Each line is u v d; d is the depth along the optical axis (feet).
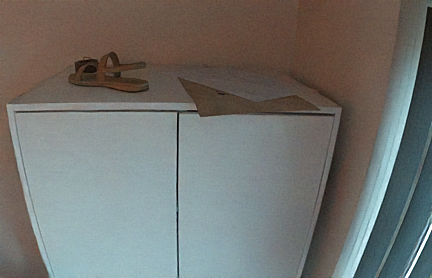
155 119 2.109
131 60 3.604
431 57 1.783
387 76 2.093
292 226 2.676
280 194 2.515
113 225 2.391
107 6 3.308
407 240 2.051
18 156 2.042
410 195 2.372
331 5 2.842
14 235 4.282
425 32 1.702
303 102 2.311
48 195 2.201
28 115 1.944
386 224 2.306
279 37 3.768
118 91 2.296
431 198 1.932
